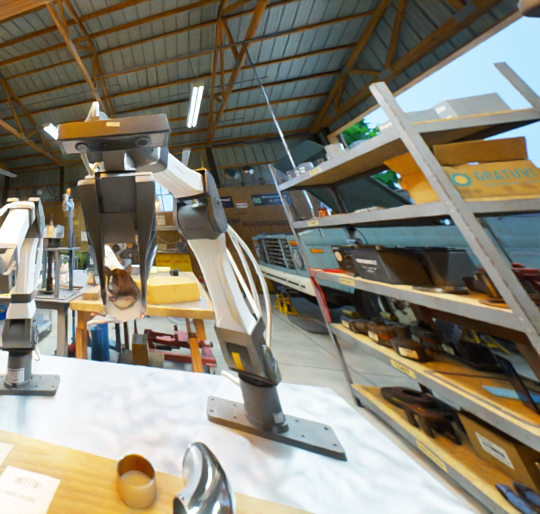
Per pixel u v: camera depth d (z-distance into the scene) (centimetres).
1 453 34.2
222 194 616.4
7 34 428.3
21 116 663.9
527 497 95.8
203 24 438.1
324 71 496.9
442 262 129.4
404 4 352.9
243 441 39.5
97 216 25.5
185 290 125.4
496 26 263.1
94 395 52.1
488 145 99.8
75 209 736.9
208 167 665.7
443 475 120.3
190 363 234.3
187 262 541.2
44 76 565.0
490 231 244.1
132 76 544.3
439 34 316.7
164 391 53.0
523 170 95.7
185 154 536.4
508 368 97.3
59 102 624.1
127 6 378.6
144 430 42.2
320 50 461.0
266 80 522.8
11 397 52.1
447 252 130.3
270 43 461.0
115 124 25.4
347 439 39.4
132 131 24.4
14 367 55.0
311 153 366.9
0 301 144.8
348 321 177.9
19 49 483.9
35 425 43.9
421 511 28.9
